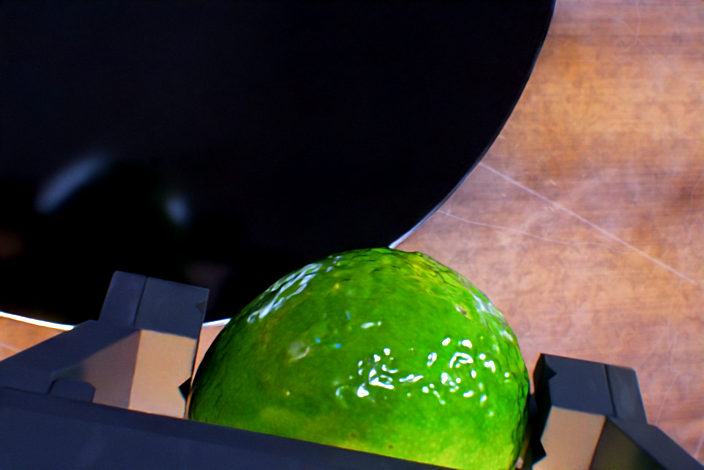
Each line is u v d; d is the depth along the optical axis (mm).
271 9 359
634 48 399
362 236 371
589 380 243
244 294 363
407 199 373
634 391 242
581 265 397
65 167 348
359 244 371
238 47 357
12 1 341
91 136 349
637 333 404
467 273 387
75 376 219
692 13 403
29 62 344
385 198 371
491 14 375
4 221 345
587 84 395
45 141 346
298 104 363
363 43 366
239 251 362
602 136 397
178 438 194
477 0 374
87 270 352
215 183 359
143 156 353
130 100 351
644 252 403
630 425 234
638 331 404
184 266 358
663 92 402
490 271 389
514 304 392
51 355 218
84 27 347
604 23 395
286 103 362
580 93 394
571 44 393
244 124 359
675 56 403
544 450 240
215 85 357
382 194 371
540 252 393
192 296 241
